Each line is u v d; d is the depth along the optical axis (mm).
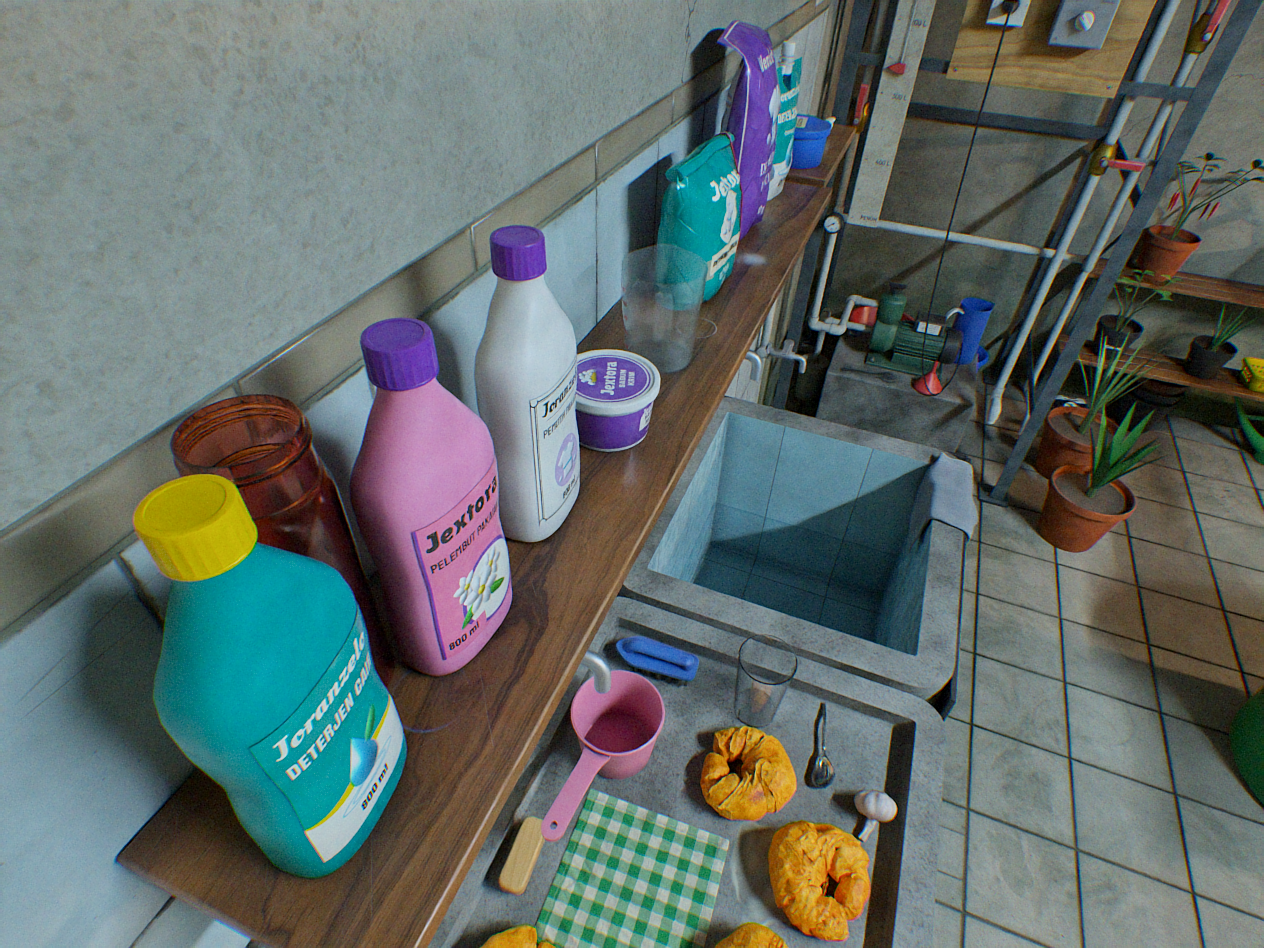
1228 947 1562
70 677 356
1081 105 2567
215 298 374
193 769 452
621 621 1233
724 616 1209
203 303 368
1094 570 2394
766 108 968
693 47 953
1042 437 2729
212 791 440
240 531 279
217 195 359
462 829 428
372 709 394
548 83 629
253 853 414
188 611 286
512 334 487
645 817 1003
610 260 882
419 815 433
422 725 477
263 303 404
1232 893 1645
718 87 1107
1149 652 2154
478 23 516
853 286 3291
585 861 957
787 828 946
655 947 884
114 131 306
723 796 984
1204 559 2449
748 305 941
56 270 299
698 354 844
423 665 493
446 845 420
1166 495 2696
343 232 447
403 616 462
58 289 302
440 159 517
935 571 1302
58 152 288
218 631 287
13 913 362
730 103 987
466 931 892
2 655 322
